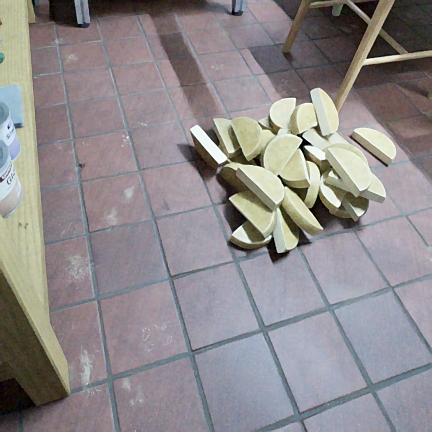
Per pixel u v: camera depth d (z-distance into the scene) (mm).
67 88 1376
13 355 582
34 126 1048
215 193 1118
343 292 949
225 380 809
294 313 909
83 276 935
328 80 1503
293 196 1042
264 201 1007
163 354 834
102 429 741
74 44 1555
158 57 1531
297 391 804
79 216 1042
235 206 1059
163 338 855
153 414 762
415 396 813
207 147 1142
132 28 1655
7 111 840
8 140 849
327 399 798
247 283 949
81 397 773
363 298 944
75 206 1062
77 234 1007
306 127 1179
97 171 1144
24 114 987
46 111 1293
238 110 1358
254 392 798
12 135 859
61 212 1047
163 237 1016
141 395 782
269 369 828
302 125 1172
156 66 1493
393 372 839
